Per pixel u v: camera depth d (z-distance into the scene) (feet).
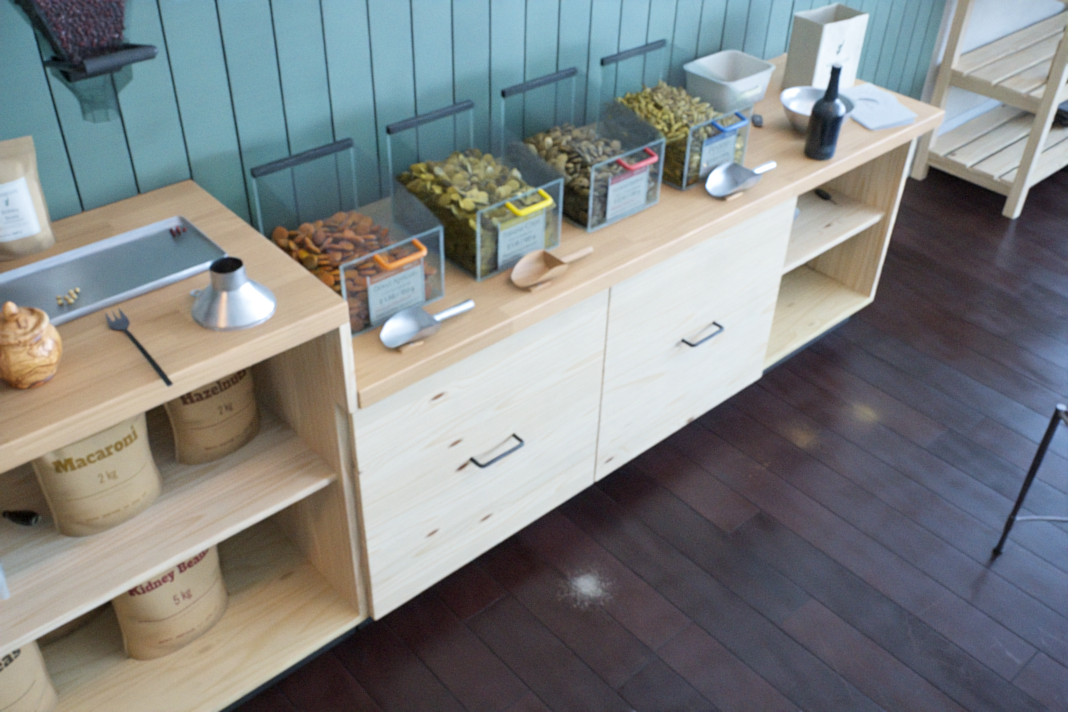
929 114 8.636
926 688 6.807
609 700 6.664
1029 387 9.485
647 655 6.956
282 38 6.016
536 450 7.047
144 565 5.356
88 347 4.705
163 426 6.240
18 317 4.330
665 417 8.089
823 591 7.452
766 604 7.341
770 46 9.438
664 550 7.728
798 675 6.862
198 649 6.427
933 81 12.302
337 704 6.579
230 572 6.935
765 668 6.899
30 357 4.318
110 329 4.823
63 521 5.438
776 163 7.790
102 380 4.515
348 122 6.623
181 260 5.312
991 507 8.201
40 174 5.426
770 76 9.215
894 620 7.258
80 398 4.411
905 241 11.599
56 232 5.521
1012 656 7.036
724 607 7.308
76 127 5.439
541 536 7.806
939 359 9.796
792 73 8.857
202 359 4.658
